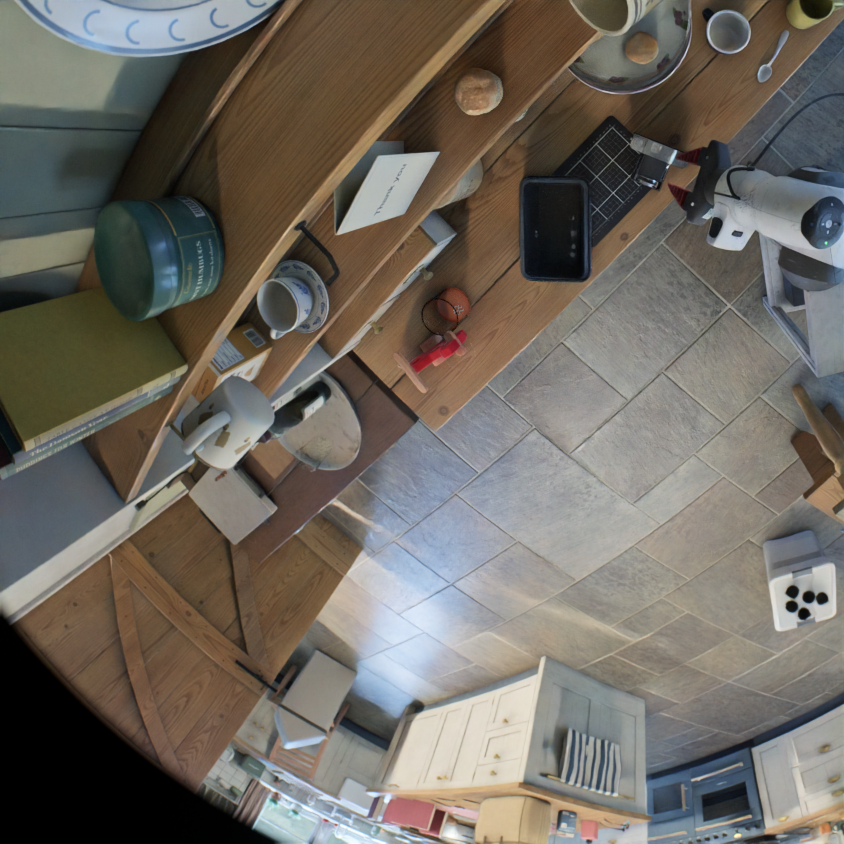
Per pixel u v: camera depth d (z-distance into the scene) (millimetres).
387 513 1744
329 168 282
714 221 631
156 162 281
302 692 1261
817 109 1825
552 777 917
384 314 902
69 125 207
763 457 1767
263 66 285
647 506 1755
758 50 926
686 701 1688
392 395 989
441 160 572
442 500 1750
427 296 904
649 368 1782
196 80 284
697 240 1803
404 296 904
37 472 178
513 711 1356
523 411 1772
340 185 433
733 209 601
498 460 1762
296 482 958
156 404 273
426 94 575
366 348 899
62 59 179
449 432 1766
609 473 1762
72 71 191
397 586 1721
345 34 286
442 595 1722
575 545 1745
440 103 574
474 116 574
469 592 1725
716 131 919
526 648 1707
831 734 1377
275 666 828
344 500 1743
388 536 1737
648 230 1804
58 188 217
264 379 557
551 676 1576
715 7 929
